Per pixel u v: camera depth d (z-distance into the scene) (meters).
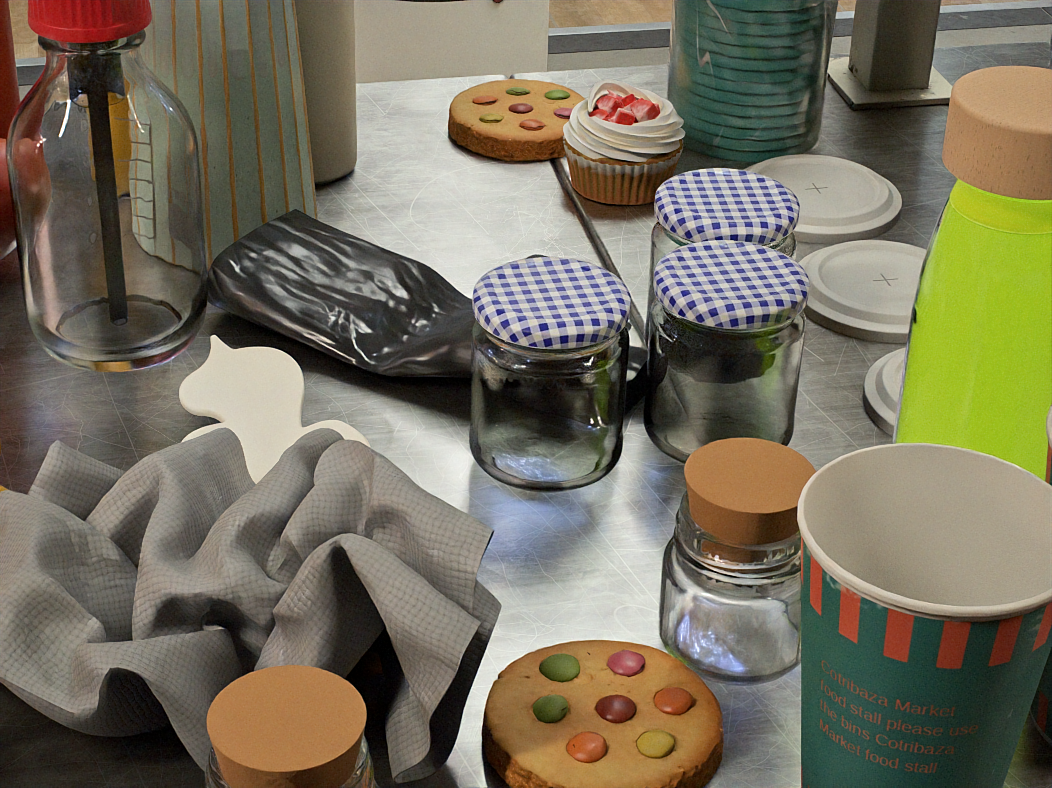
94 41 0.854
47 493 0.781
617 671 0.736
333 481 0.723
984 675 0.616
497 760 0.706
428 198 1.094
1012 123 0.720
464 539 0.688
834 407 0.924
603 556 0.821
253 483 0.825
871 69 1.216
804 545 0.634
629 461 0.881
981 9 3.887
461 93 1.181
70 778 0.703
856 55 1.237
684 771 0.695
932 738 0.631
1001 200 0.742
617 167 1.075
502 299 0.826
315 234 0.998
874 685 0.626
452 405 0.916
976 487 0.673
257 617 0.707
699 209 0.901
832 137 1.176
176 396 0.916
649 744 0.701
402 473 0.710
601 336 0.815
